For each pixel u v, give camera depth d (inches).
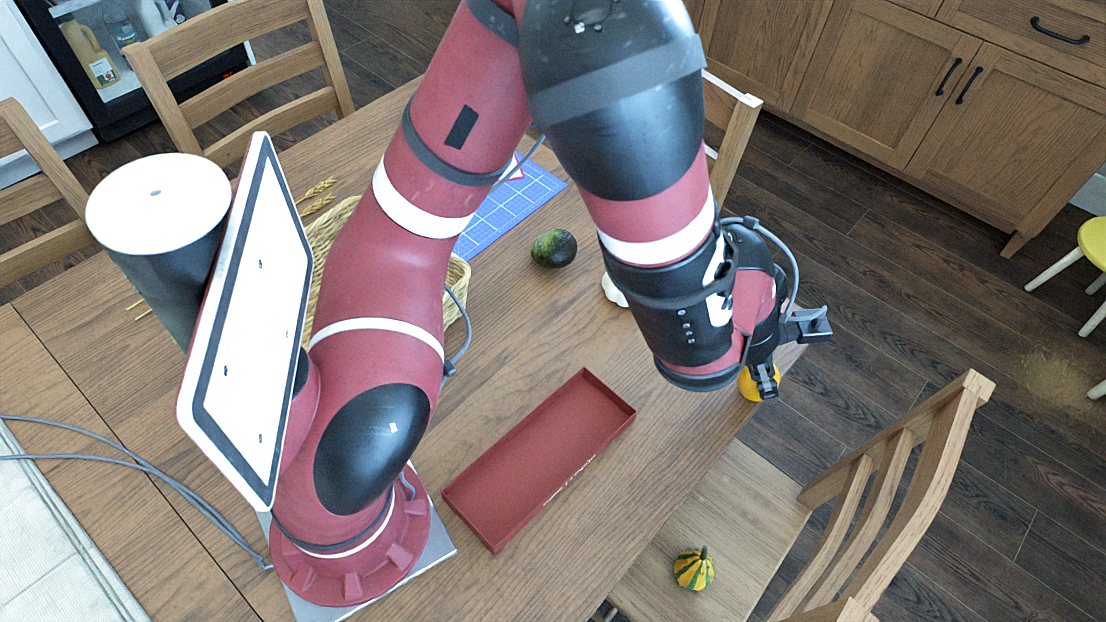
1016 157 81.07
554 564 34.89
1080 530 67.87
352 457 23.57
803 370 78.06
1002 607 63.11
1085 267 89.51
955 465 31.09
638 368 42.27
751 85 99.82
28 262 49.54
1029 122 77.90
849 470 43.73
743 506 49.52
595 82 13.98
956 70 79.61
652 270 19.15
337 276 26.57
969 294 85.93
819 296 84.80
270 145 21.19
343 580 33.18
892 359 79.46
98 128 93.13
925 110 84.76
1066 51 71.55
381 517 30.62
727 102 48.25
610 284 43.96
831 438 72.94
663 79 14.07
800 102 95.97
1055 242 92.09
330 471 23.90
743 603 45.46
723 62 101.13
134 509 35.79
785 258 88.45
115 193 15.96
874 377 77.86
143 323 42.88
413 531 34.80
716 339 23.39
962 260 89.44
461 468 37.85
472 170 23.67
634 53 13.86
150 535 35.01
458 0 123.66
